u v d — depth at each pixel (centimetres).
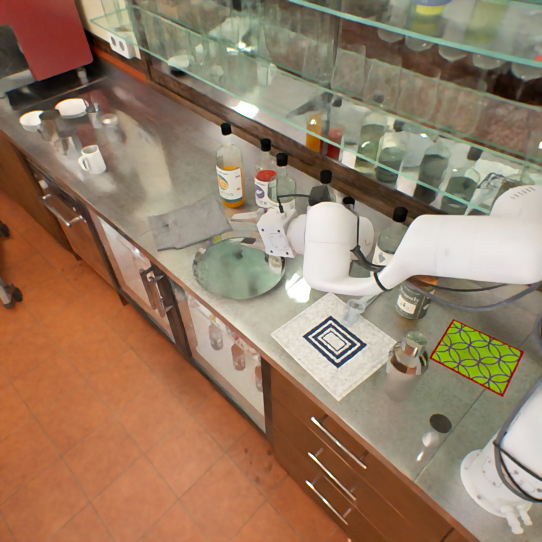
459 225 59.8
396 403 111.0
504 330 123.7
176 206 166.4
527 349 119.7
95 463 196.2
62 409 213.5
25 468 197.1
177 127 203.2
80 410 212.6
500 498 92.9
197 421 205.4
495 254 56.9
